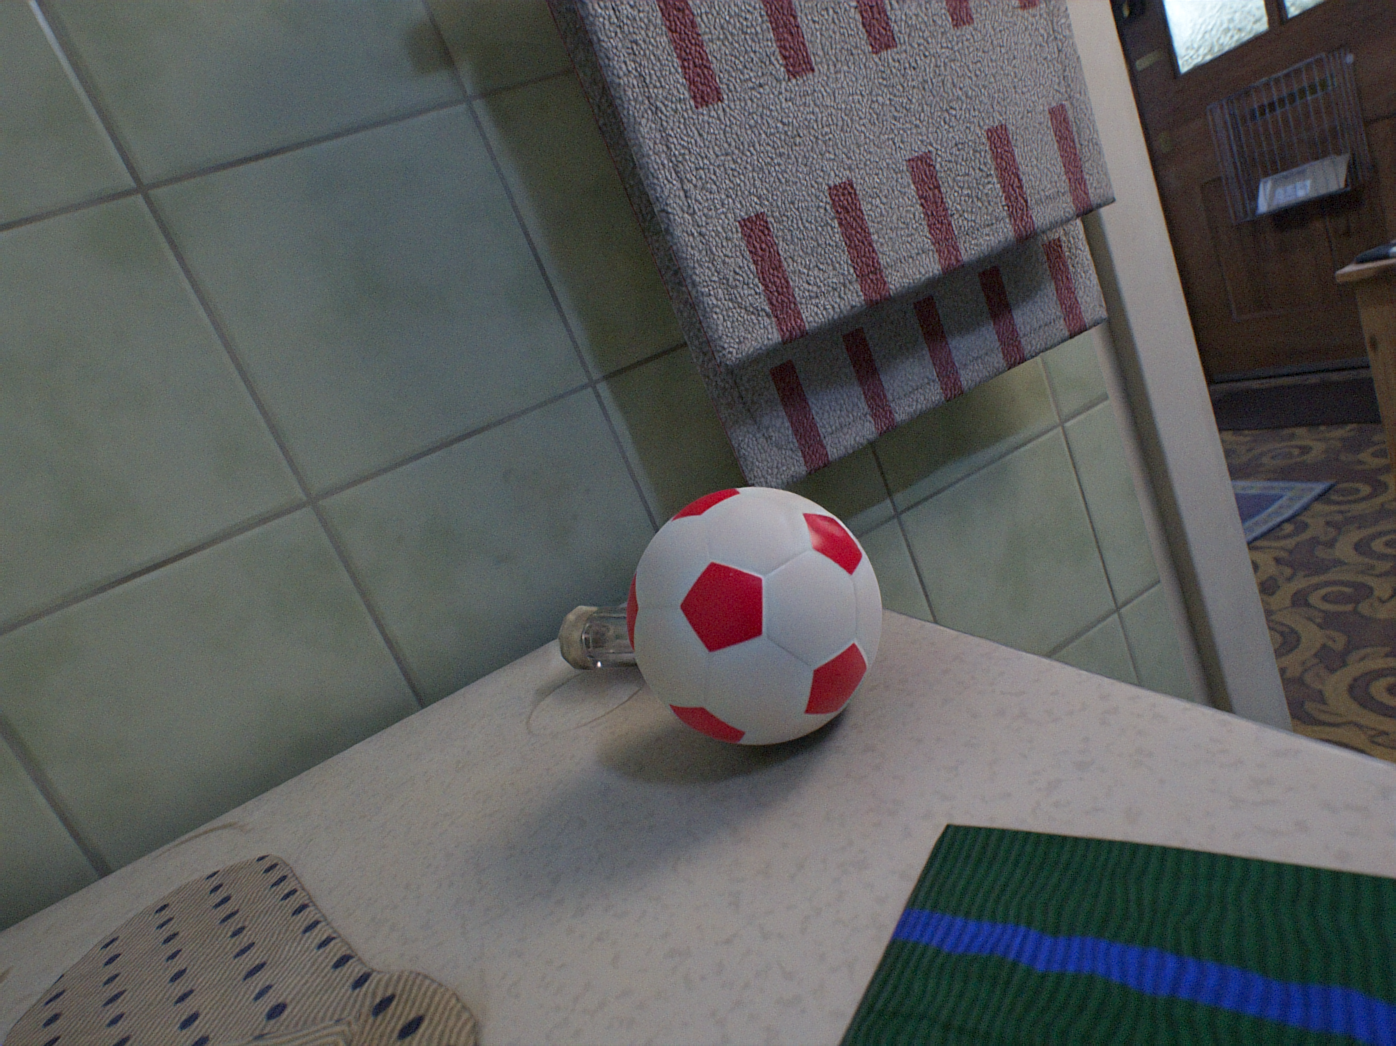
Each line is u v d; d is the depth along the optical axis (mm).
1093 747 155
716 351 340
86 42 318
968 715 182
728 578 174
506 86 380
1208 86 2499
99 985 224
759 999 130
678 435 426
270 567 356
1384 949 94
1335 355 2520
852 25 354
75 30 316
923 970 118
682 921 155
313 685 366
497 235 383
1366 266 1429
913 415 424
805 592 174
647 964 148
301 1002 175
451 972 169
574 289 399
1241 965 99
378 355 367
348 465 365
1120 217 523
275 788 340
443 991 160
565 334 399
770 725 181
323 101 351
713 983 137
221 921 231
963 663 206
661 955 149
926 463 490
